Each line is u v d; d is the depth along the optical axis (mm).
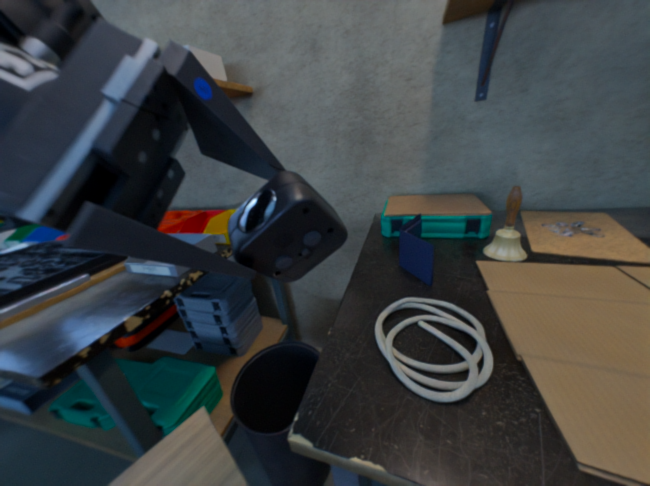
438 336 375
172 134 151
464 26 682
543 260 537
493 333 376
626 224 645
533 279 470
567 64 659
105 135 106
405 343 378
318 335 1363
